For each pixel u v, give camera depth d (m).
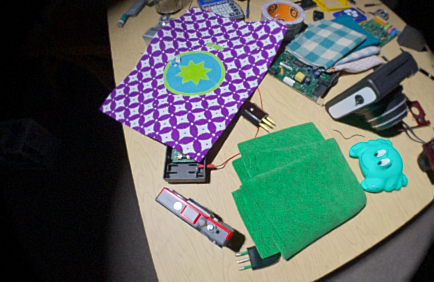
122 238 0.957
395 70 0.284
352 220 0.298
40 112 1.311
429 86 0.419
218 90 0.402
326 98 0.400
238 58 0.437
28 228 0.964
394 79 0.269
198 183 0.330
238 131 0.371
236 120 0.381
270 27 0.436
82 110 1.302
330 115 0.375
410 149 0.348
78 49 0.736
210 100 0.387
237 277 0.270
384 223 0.294
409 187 0.316
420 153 0.343
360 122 0.375
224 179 0.332
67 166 1.127
